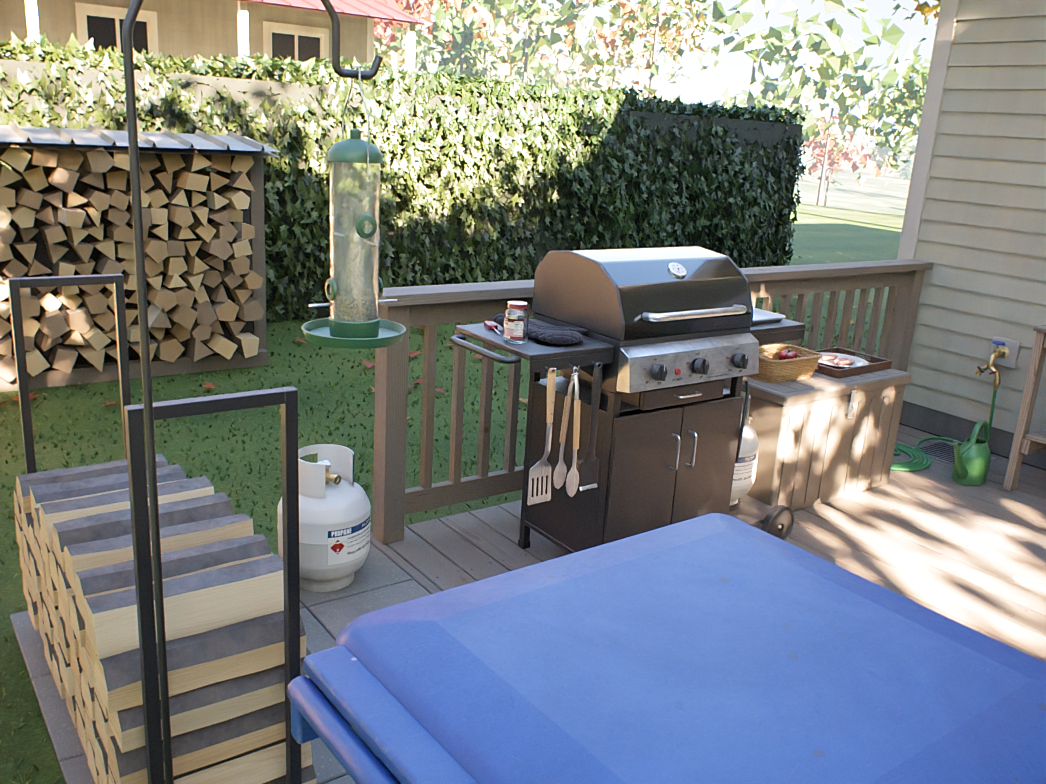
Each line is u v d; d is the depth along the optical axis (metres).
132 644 1.748
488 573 3.291
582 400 3.121
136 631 1.752
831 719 0.873
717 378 3.131
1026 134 4.644
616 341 2.922
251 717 1.874
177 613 1.797
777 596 1.102
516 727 0.840
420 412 5.032
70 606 1.942
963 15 4.831
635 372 2.906
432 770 0.809
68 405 4.754
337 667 0.950
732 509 3.673
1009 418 4.886
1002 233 4.805
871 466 4.282
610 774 0.780
